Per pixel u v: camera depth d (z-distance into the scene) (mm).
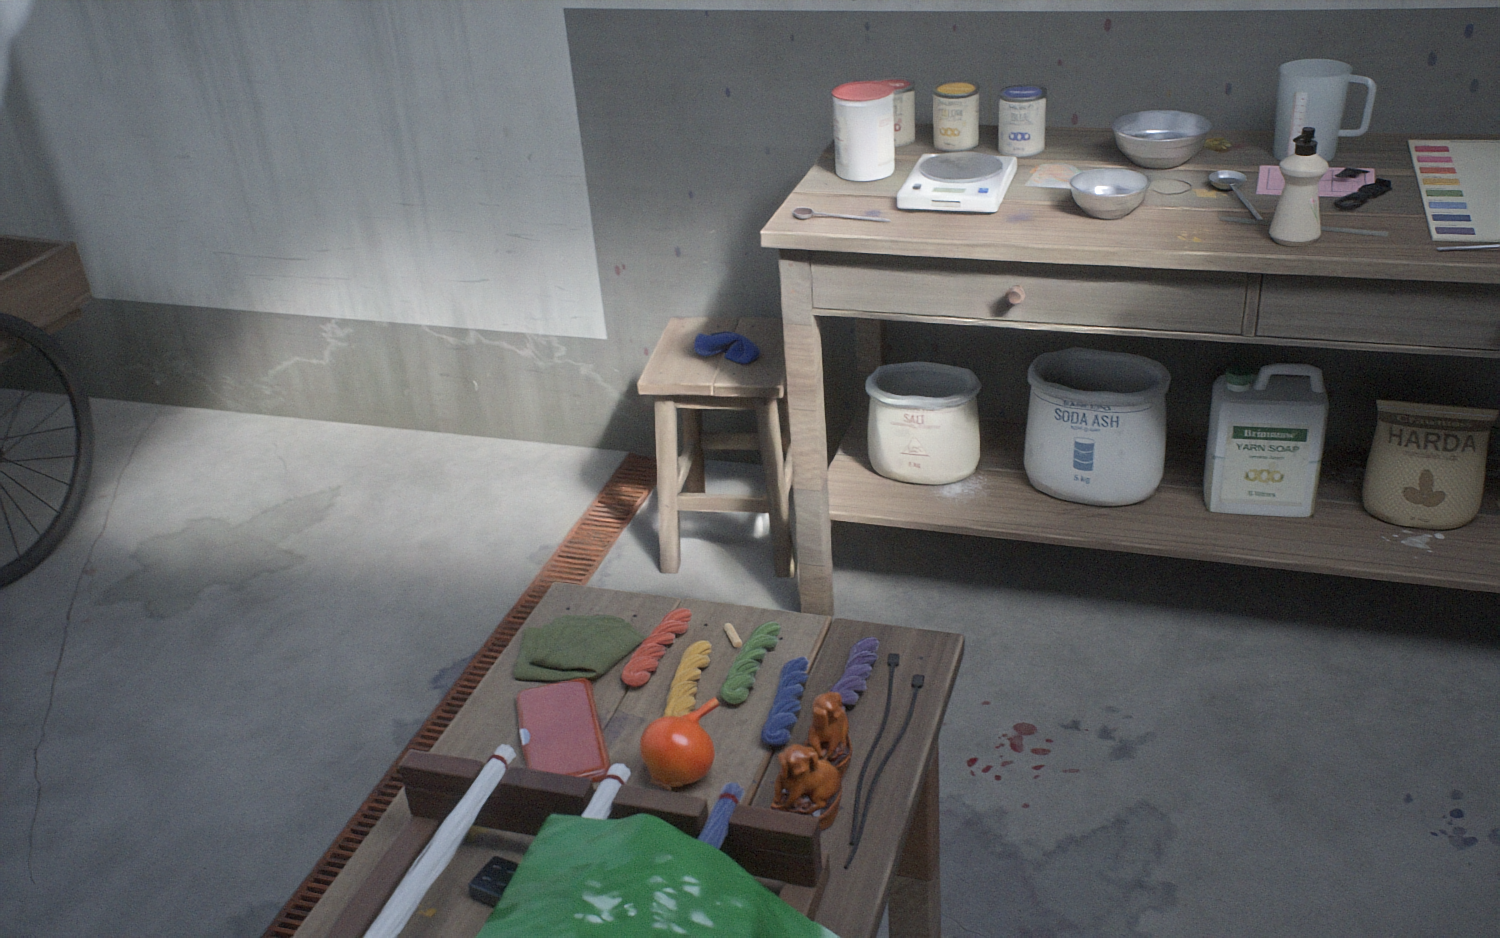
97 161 3672
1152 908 2303
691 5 3024
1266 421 2674
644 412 3564
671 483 3071
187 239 3711
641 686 1624
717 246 3280
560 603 1770
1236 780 2530
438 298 3575
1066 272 2444
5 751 2813
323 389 3826
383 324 3663
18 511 3577
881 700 1578
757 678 1623
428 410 3758
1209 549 2696
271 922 2400
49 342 3302
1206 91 2814
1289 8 2702
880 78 2983
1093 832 2446
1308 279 2334
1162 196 2551
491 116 3286
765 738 1516
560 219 3365
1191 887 2334
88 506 3576
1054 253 2403
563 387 3598
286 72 3386
